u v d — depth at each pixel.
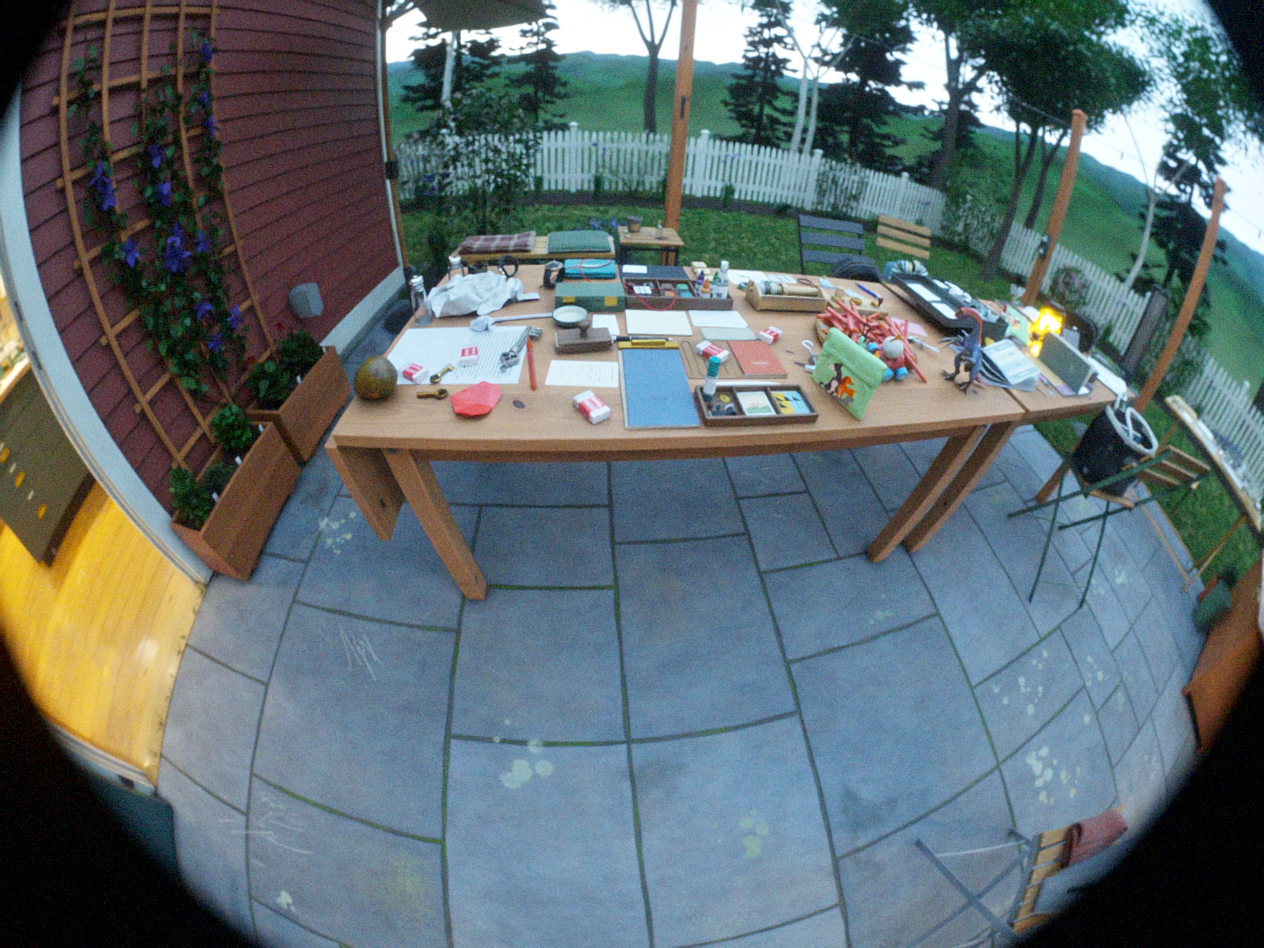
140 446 0.602
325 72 1.316
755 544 1.248
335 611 0.893
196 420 0.881
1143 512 1.087
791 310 0.999
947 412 0.685
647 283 1.022
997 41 2.401
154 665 0.431
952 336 0.998
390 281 2.507
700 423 0.630
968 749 0.564
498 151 2.486
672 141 2.270
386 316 2.414
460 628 0.946
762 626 1.008
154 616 0.568
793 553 1.215
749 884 0.393
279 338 1.399
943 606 0.990
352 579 0.992
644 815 0.573
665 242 2.180
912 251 2.289
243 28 0.654
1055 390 0.797
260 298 1.240
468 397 0.643
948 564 1.125
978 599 0.983
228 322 1.011
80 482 0.670
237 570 0.806
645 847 0.500
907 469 1.534
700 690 0.855
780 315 0.981
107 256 0.413
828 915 0.262
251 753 0.423
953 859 0.276
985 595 0.989
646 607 1.057
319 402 1.429
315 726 0.586
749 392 0.693
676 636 0.986
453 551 0.849
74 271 0.300
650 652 0.944
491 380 0.688
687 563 1.185
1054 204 1.850
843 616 1.014
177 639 0.562
